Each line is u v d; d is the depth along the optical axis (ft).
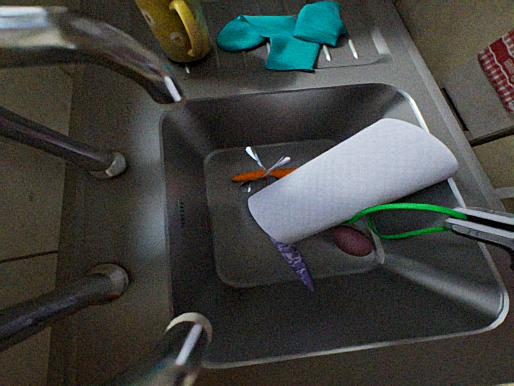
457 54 3.570
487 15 3.085
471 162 0.760
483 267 0.686
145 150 0.771
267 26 0.941
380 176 0.641
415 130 0.598
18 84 0.611
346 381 0.569
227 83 0.864
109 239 0.676
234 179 1.244
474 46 3.311
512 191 1.977
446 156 0.578
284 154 1.361
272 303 0.906
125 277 0.623
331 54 0.941
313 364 0.580
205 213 1.167
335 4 0.930
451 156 0.576
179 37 0.776
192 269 0.830
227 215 1.241
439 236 0.819
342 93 0.911
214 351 0.631
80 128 0.791
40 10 0.219
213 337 0.690
